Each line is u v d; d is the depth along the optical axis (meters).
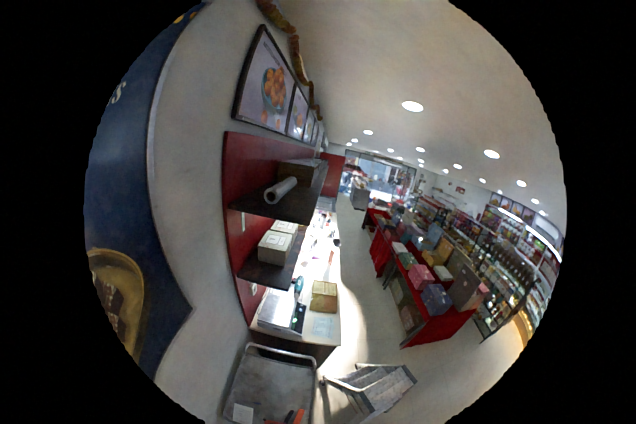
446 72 0.453
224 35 0.166
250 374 0.488
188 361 0.204
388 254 2.418
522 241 2.091
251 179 0.613
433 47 0.323
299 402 0.393
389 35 0.368
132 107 0.066
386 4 0.172
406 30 0.292
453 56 0.304
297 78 0.811
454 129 1.161
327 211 2.958
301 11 0.283
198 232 0.352
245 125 0.475
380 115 1.693
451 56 0.312
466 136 1.152
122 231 0.104
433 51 0.350
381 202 4.482
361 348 1.383
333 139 6.083
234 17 0.136
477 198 4.857
